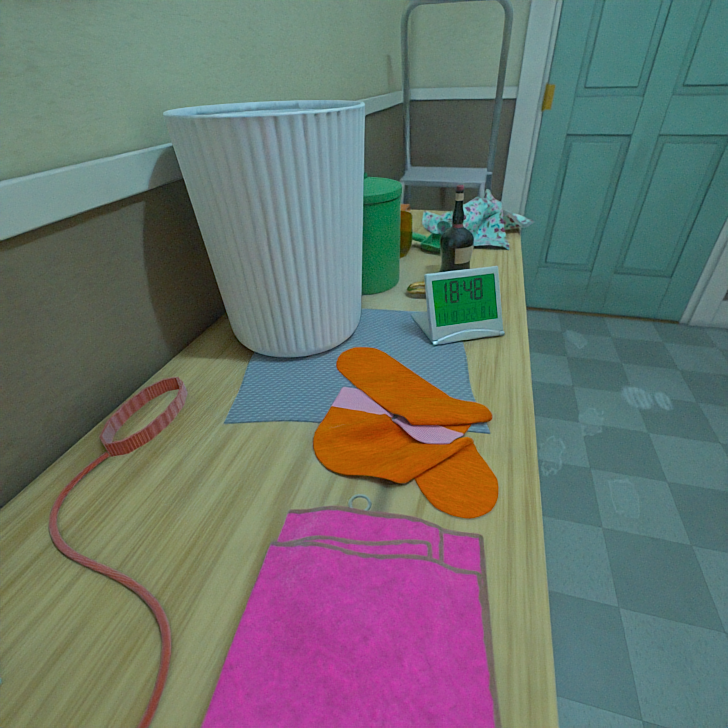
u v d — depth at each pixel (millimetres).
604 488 1333
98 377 490
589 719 864
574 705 884
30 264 400
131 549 359
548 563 1137
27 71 376
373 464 421
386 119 1585
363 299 741
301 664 276
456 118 1911
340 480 414
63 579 339
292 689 267
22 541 368
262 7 712
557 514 1260
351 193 496
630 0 1558
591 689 906
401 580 308
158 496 404
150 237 539
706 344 1993
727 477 1356
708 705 878
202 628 306
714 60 1589
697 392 1707
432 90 1867
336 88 1073
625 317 2215
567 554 1157
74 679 282
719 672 925
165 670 281
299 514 376
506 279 795
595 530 1214
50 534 368
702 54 1588
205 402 519
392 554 327
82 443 466
